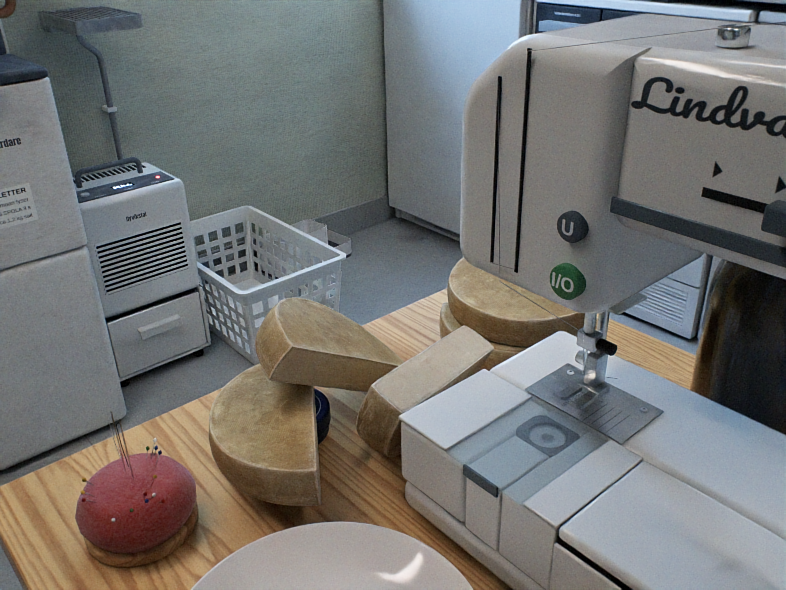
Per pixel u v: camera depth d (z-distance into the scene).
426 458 0.419
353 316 2.174
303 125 2.421
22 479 0.500
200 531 0.455
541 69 0.313
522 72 0.321
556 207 0.330
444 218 2.549
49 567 0.432
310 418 0.471
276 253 2.337
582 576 0.343
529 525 0.366
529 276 0.357
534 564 0.373
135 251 1.754
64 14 1.711
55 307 1.534
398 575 0.410
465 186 0.373
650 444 0.401
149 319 1.839
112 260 1.721
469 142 0.359
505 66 0.328
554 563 0.356
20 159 1.391
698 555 0.333
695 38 0.301
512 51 0.325
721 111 0.264
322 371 0.498
